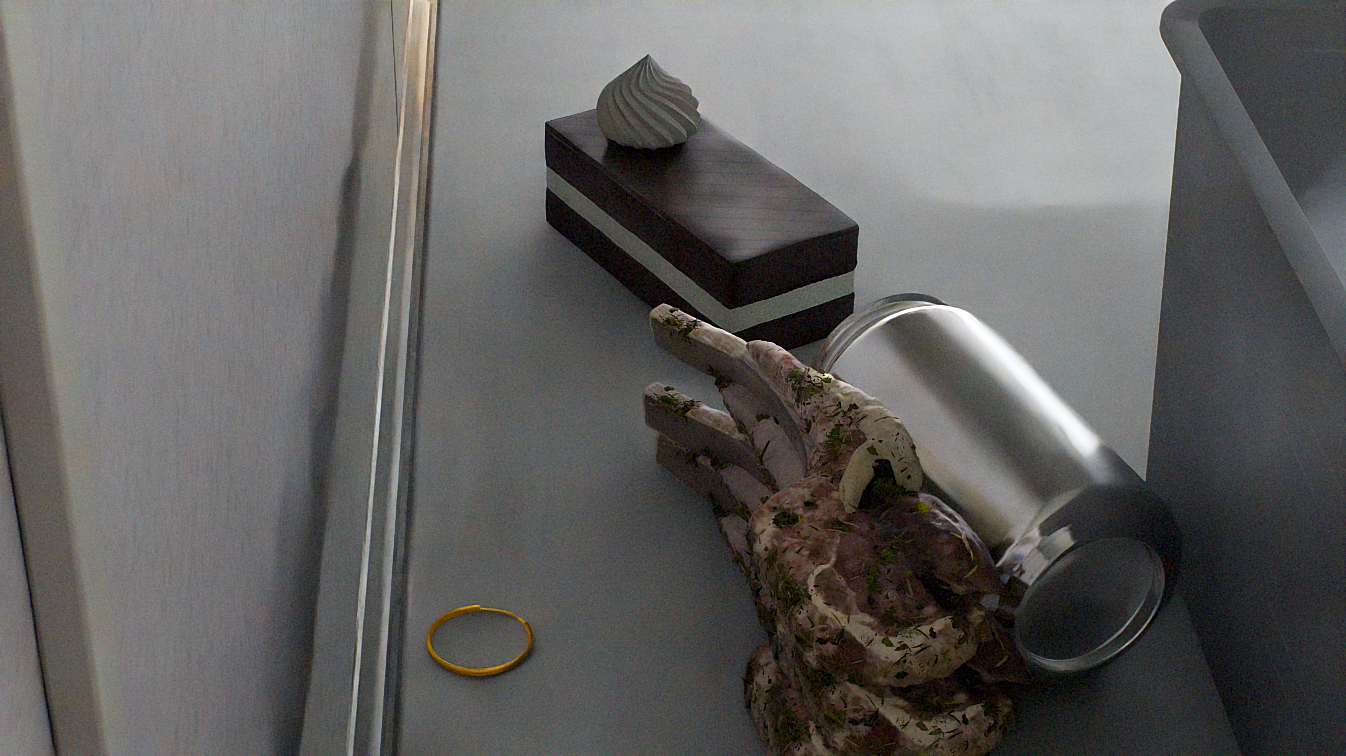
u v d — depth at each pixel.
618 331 0.831
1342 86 0.689
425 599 0.705
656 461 0.762
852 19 1.047
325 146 0.852
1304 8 0.676
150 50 0.464
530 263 0.868
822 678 0.614
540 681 0.676
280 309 0.692
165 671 0.470
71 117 0.383
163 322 0.474
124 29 0.434
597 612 0.702
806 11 1.053
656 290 0.835
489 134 0.951
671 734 0.658
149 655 0.451
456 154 0.937
